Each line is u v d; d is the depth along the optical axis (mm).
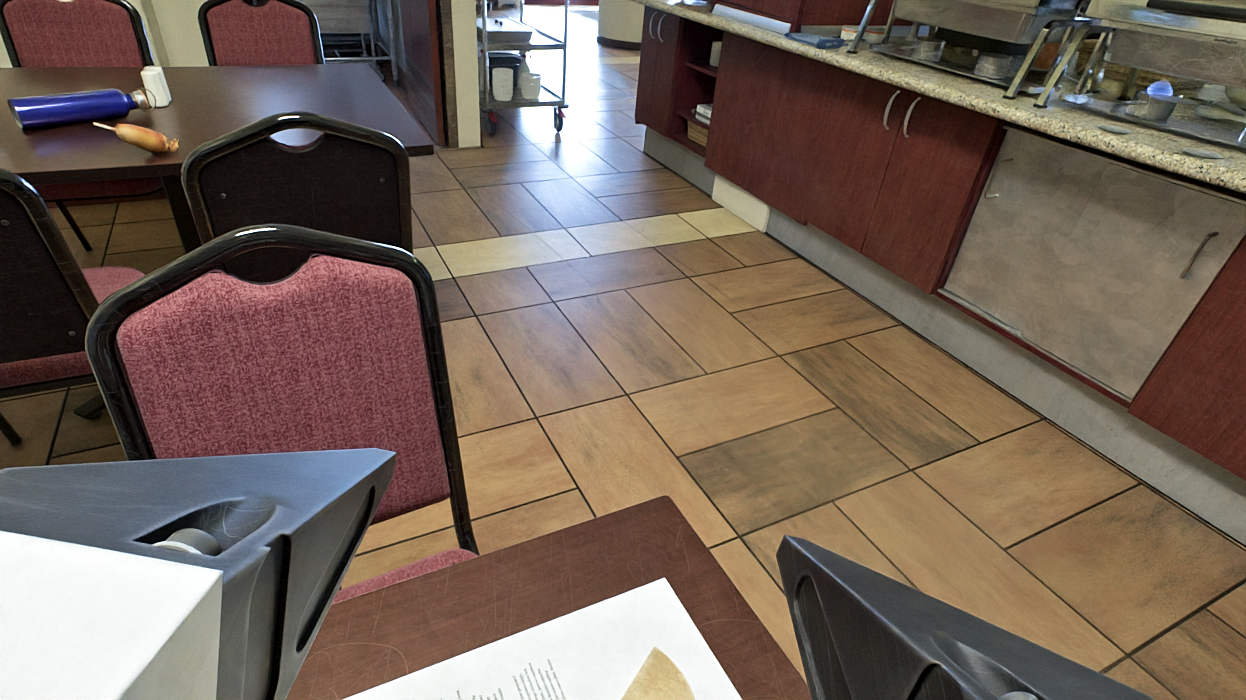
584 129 4444
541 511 1667
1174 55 1598
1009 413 2152
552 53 6533
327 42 5215
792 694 552
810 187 2823
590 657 566
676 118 3695
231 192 1195
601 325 2415
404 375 900
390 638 567
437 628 578
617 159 3976
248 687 72
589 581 630
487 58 4256
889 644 87
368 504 111
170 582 54
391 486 942
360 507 106
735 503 1738
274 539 69
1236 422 1647
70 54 2218
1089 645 1463
